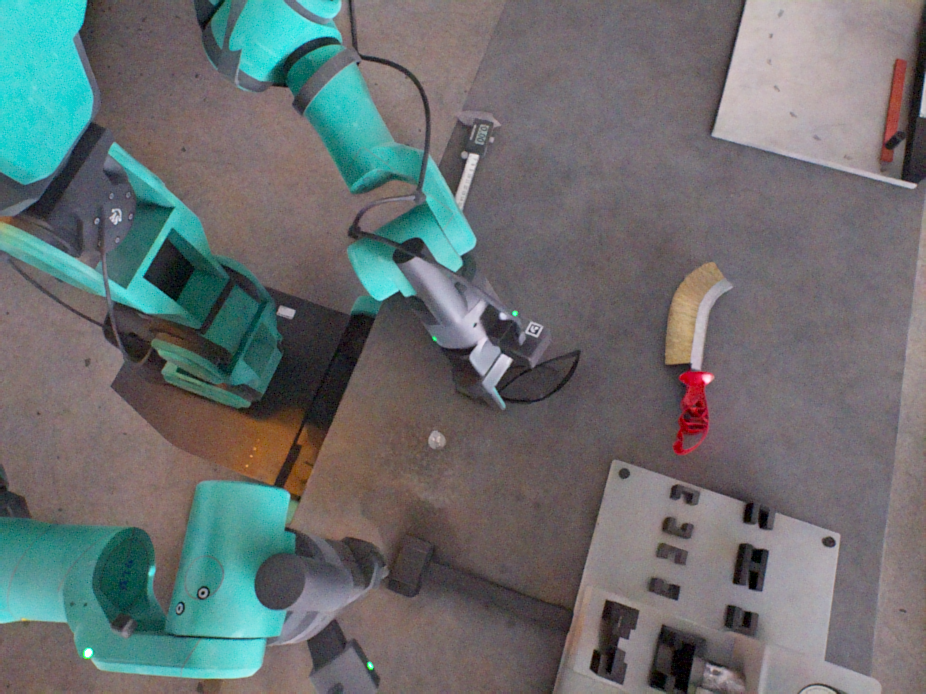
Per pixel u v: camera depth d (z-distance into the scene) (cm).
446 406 83.1
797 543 76.0
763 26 102.8
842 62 100.3
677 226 91.9
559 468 80.4
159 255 93.1
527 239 91.3
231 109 202.6
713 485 79.7
